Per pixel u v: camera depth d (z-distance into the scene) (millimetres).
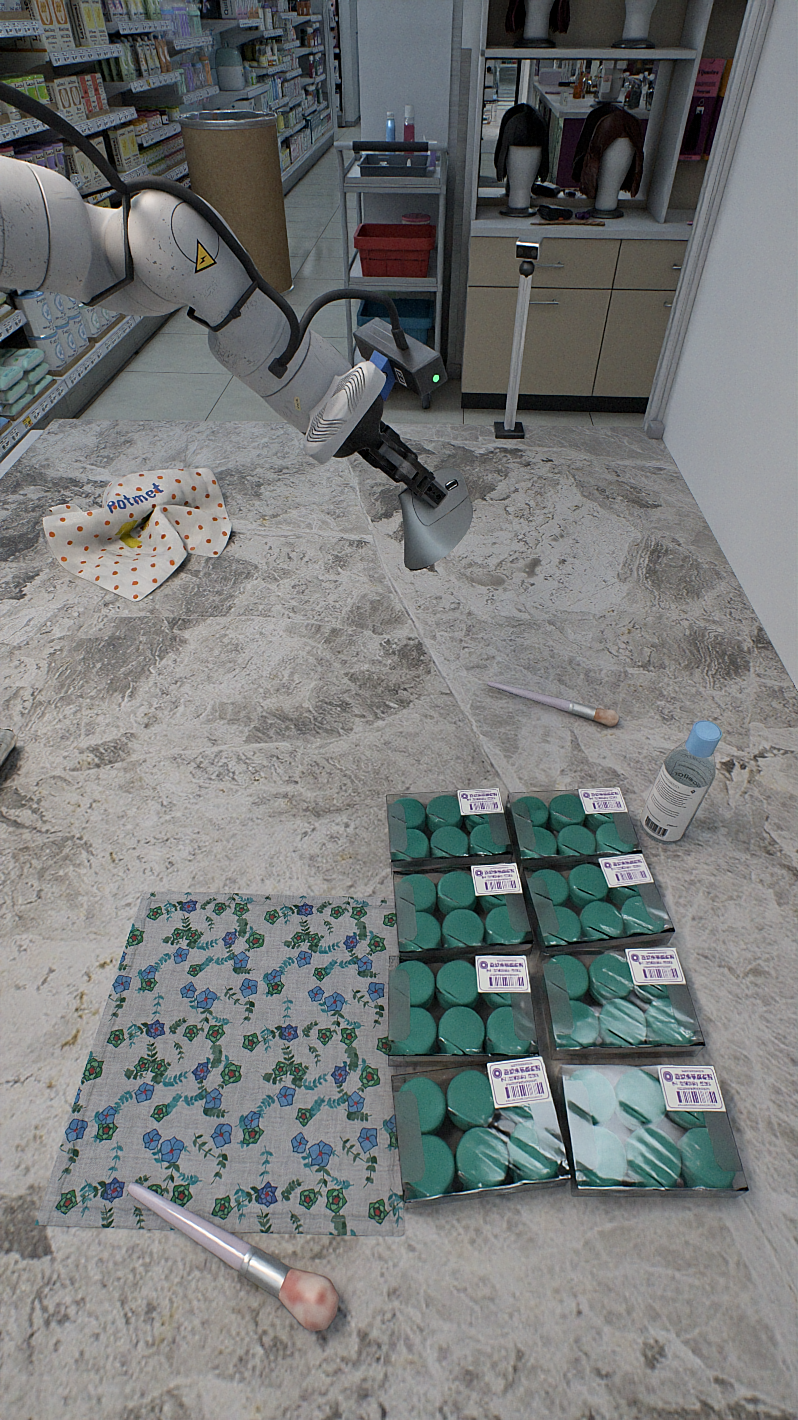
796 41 948
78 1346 466
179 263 472
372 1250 502
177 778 808
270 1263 481
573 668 944
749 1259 500
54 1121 560
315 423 589
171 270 474
